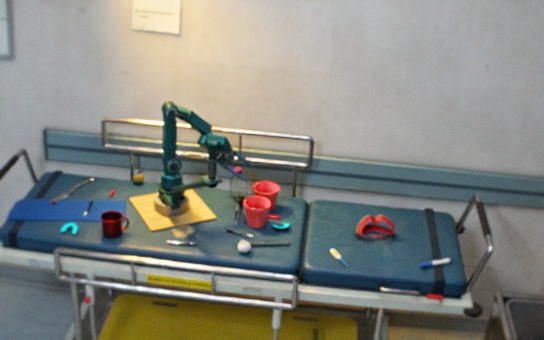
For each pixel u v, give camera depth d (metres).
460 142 3.344
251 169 3.478
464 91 3.242
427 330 3.787
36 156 3.586
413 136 3.355
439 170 3.389
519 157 3.345
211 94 3.364
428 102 3.280
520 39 3.115
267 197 3.164
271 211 3.218
